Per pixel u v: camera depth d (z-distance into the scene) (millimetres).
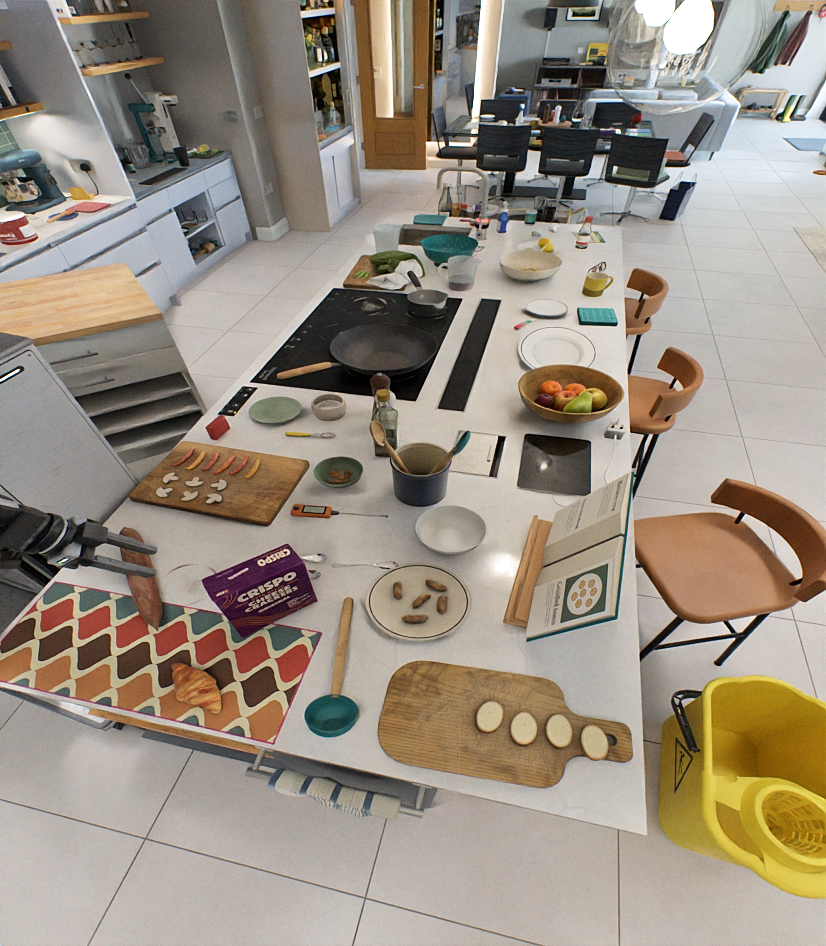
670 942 1322
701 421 2869
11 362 972
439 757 876
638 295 4011
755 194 5834
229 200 4521
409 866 1441
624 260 4509
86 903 1389
